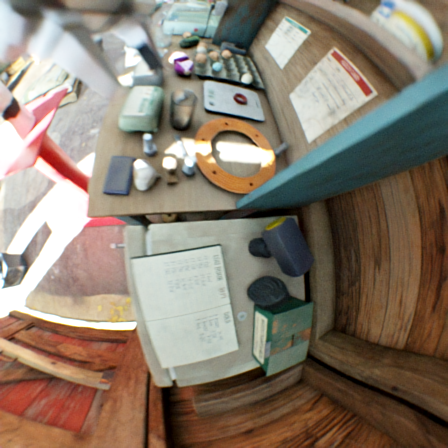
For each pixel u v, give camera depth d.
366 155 0.130
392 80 0.092
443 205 0.102
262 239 0.351
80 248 0.897
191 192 0.376
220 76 0.474
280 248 0.262
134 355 0.440
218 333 0.319
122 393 0.217
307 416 0.155
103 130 0.328
